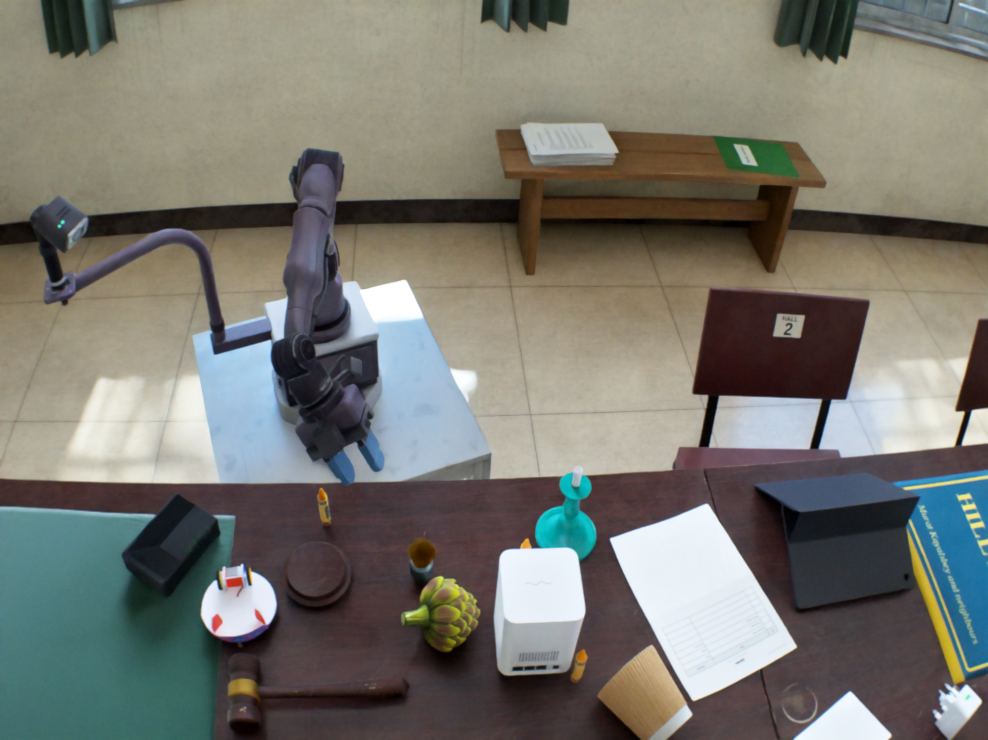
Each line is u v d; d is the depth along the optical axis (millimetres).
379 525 1276
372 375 1609
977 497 1376
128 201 2967
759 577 1244
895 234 3450
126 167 2869
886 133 3098
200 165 2917
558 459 2396
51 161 2788
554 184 3155
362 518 1283
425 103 2875
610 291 2973
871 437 2533
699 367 1715
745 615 1191
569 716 1066
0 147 2698
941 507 1356
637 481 1374
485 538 1274
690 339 2817
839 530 1234
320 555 1198
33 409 2359
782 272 3153
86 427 2331
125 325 2675
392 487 1332
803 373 1728
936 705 1067
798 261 3221
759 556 1273
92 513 1230
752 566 1259
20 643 1037
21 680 993
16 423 2308
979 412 2653
